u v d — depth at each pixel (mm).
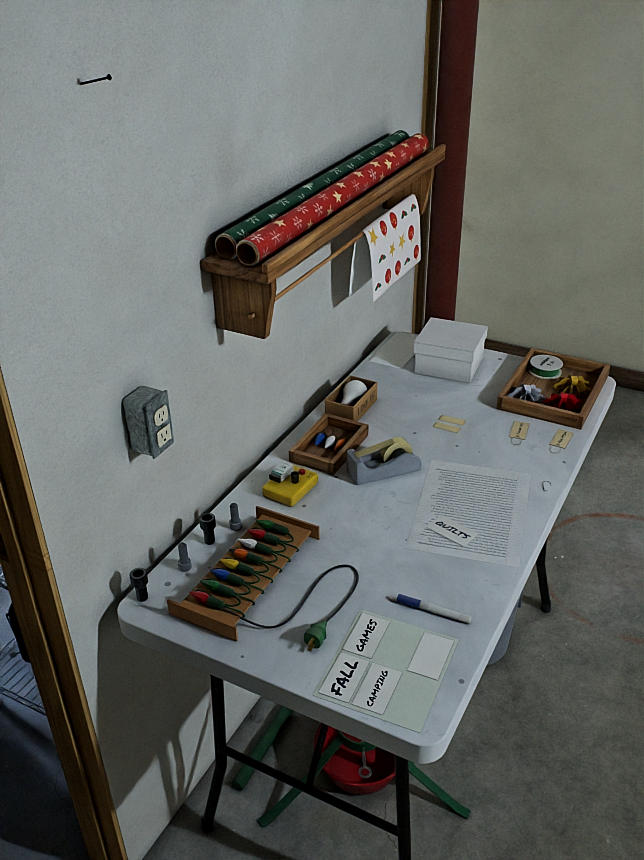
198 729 1946
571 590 2542
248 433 1804
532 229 3377
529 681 2262
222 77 1414
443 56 2107
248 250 1486
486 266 3549
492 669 2298
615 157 3095
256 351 1746
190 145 1384
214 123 1426
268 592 1509
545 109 3126
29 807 1982
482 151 3315
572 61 3003
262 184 1606
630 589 2542
